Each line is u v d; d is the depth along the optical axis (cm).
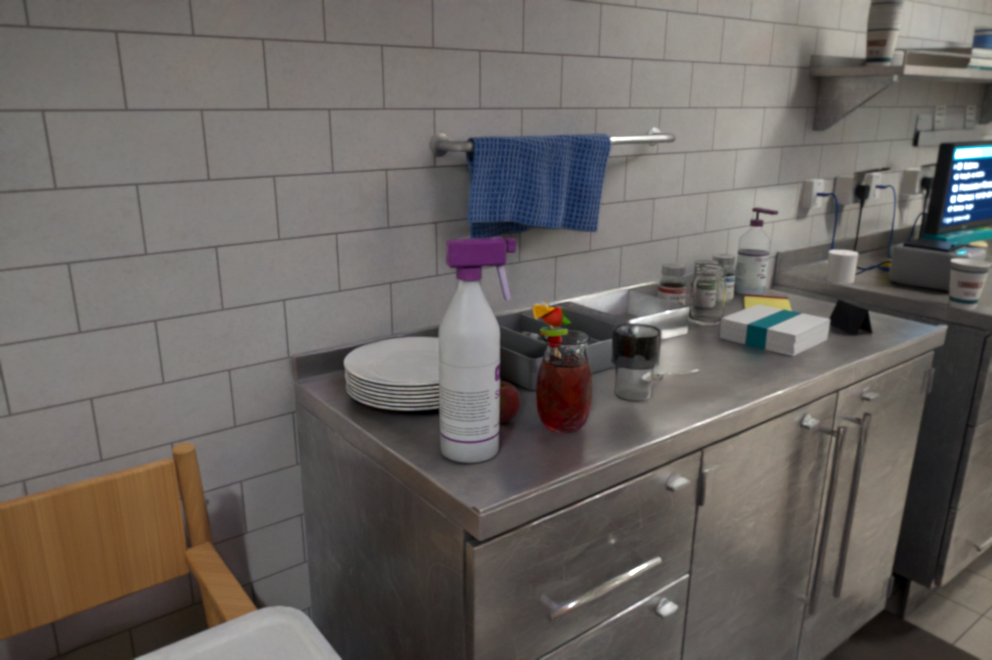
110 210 108.7
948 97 262.2
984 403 184.0
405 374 123.6
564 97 155.7
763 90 196.5
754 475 132.9
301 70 120.8
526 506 95.6
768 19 190.6
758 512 137.1
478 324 98.1
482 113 144.2
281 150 121.9
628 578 108.6
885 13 194.5
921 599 213.5
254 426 130.9
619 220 174.9
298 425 135.2
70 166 104.3
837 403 146.1
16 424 108.0
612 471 104.8
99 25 102.3
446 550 99.3
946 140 265.1
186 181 114.1
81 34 101.3
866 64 201.8
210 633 90.5
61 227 105.4
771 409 127.7
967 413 185.3
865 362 145.6
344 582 131.0
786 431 136.2
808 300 188.9
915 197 265.3
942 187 216.3
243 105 116.6
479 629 98.2
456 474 100.6
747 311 162.2
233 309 123.5
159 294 115.7
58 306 107.6
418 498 103.0
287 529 140.0
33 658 117.4
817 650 170.0
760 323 153.3
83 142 104.5
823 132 218.9
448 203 144.4
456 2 134.9
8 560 96.0
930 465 194.7
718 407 123.0
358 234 134.2
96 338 111.7
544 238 161.9
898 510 179.7
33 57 98.7
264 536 137.4
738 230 204.8
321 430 126.9
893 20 194.6
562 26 150.9
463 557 96.3
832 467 143.0
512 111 148.4
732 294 185.1
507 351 131.9
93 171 106.2
